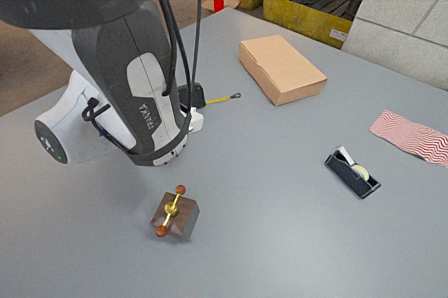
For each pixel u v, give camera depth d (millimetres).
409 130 622
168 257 430
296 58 732
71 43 117
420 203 496
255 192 512
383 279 408
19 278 409
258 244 444
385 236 453
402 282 405
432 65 878
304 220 473
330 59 843
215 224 468
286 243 445
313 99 706
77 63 130
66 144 272
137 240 449
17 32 2386
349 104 692
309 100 703
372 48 990
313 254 433
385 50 960
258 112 671
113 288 399
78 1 101
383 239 450
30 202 498
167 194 436
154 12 131
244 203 496
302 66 704
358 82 759
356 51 1045
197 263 424
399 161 564
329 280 407
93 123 264
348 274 413
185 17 2605
